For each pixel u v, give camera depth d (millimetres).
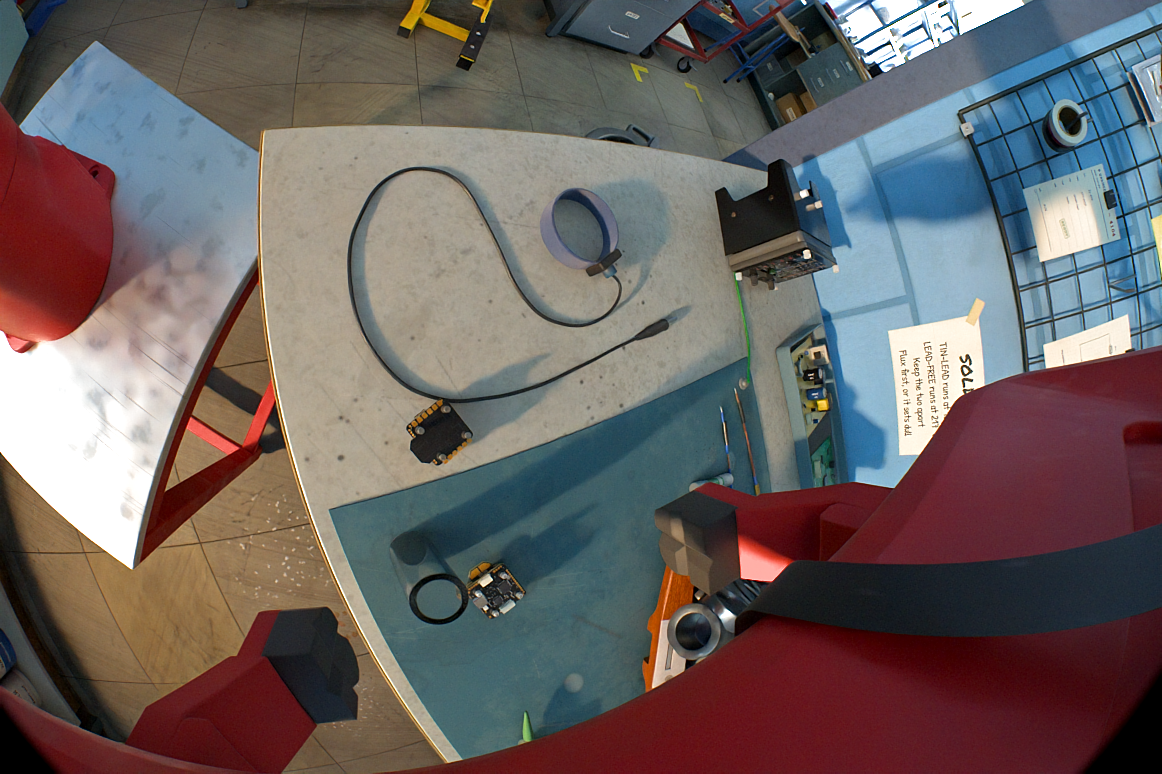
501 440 248
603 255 323
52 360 126
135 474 159
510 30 1407
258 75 832
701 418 351
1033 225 262
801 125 558
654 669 227
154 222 207
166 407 191
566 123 1437
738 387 392
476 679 185
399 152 253
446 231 261
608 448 289
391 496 200
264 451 697
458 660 184
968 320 370
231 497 618
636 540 282
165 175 215
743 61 2666
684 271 386
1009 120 272
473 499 226
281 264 197
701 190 439
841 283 541
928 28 2008
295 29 912
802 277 547
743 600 230
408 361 228
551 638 222
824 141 531
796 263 389
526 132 319
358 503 188
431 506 211
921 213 417
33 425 99
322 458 186
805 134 556
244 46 807
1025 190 264
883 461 487
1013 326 312
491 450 243
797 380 457
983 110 302
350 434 199
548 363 281
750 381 407
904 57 2631
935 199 395
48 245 102
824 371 483
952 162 362
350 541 179
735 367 396
